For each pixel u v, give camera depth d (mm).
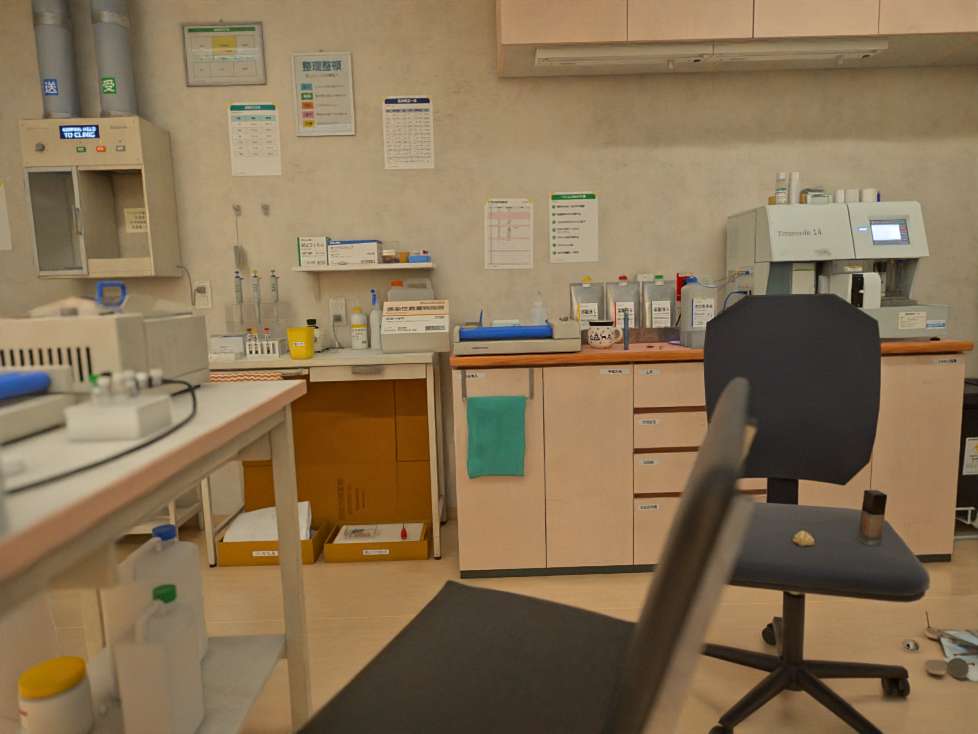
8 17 2678
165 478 836
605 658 1069
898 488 2351
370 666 1042
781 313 1753
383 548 2546
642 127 2771
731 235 2733
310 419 2832
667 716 652
